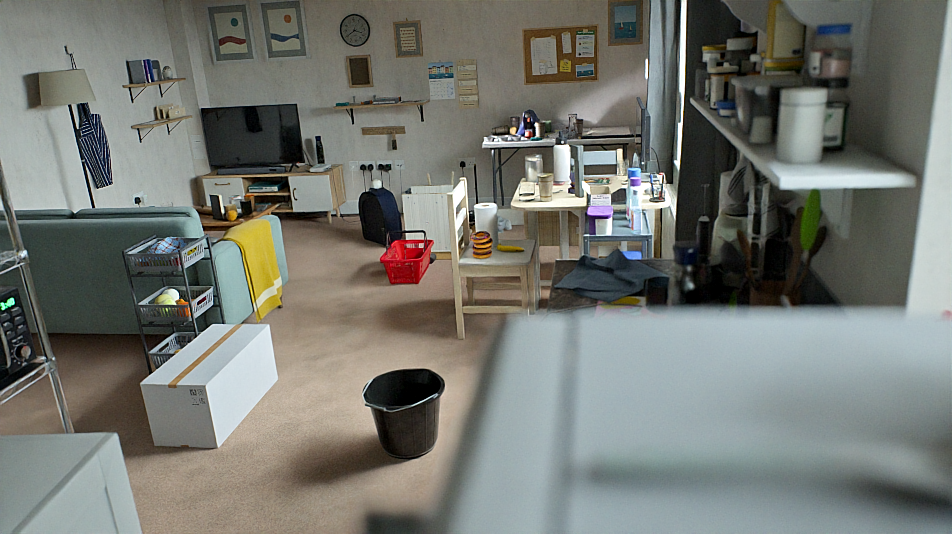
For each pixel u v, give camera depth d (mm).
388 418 2828
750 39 1968
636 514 225
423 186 5635
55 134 5025
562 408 301
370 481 2787
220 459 2996
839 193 1403
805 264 1549
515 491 241
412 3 6145
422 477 2791
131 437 3206
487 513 231
